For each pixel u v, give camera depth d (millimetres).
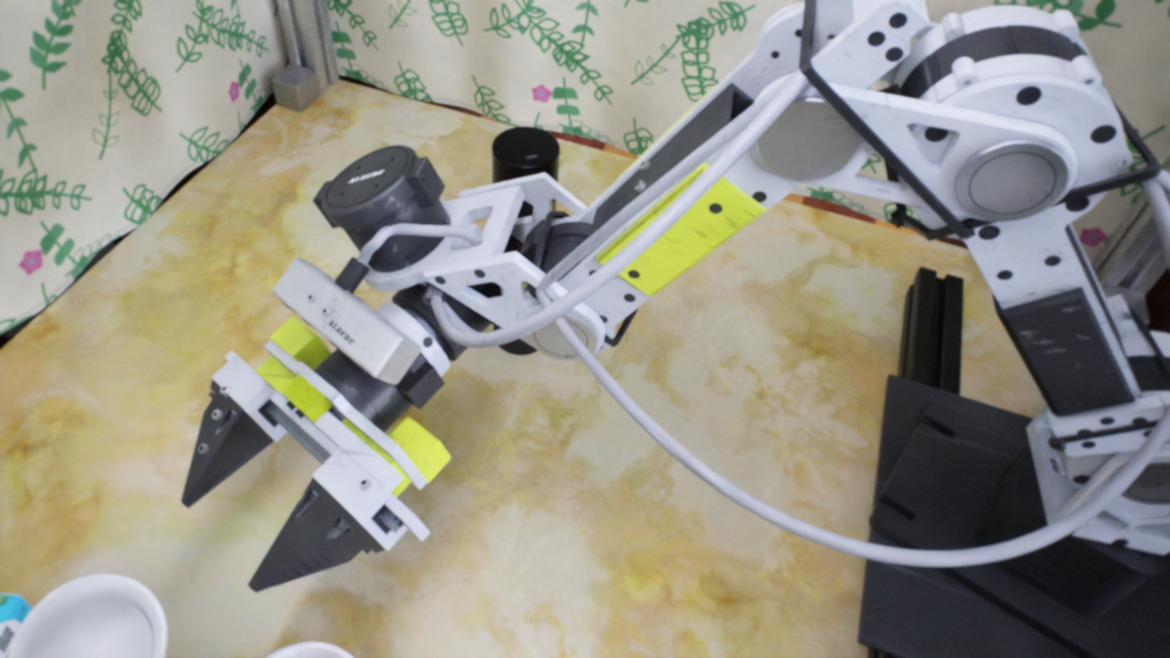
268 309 751
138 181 804
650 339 746
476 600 571
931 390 660
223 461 496
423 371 485
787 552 607
